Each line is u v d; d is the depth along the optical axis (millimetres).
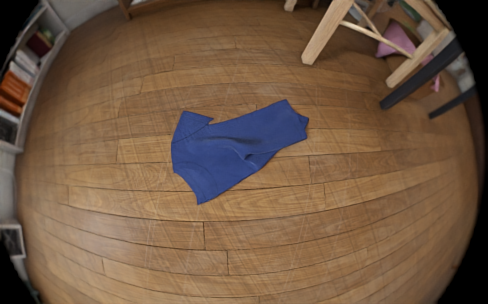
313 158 435
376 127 460
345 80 498
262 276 366
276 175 425
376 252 366
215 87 479
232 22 554
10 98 281
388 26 426
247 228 396
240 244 386
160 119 457
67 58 564
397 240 369
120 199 405
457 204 368
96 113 466
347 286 344
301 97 475
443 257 299
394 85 483
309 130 452
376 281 337
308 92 480
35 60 463
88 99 481
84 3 509
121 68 508
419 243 353
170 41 531
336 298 336
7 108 268
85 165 424
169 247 381
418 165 430
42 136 450
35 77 463
